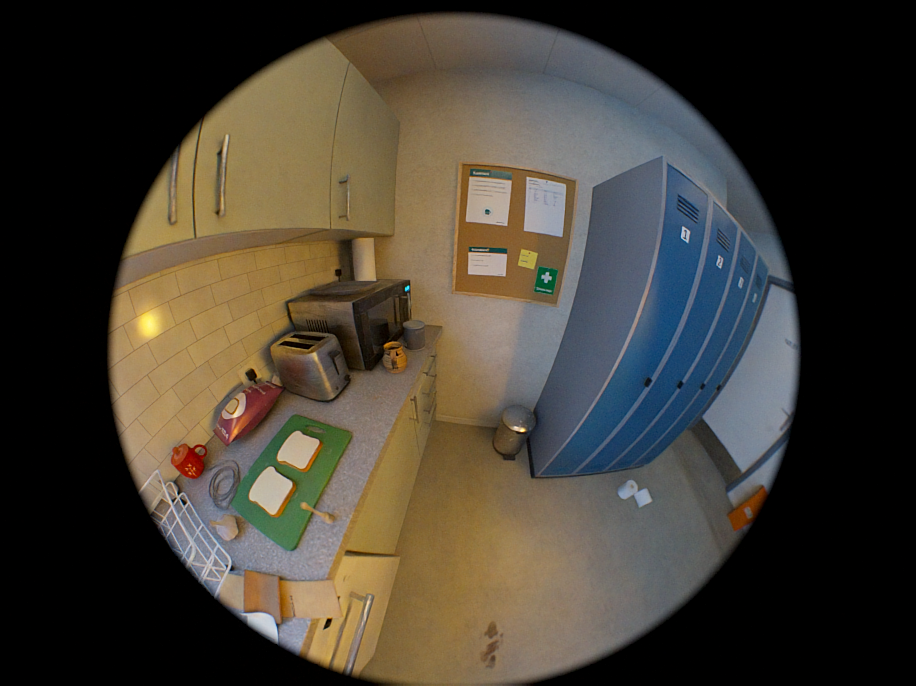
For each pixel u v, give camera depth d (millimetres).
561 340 1063
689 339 433
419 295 1054
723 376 445
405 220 839
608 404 660
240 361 418
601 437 780
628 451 844
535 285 916
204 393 271
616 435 764
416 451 956
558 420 947
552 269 855
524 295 955
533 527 796
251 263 398
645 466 996
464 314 1077
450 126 532
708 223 199
